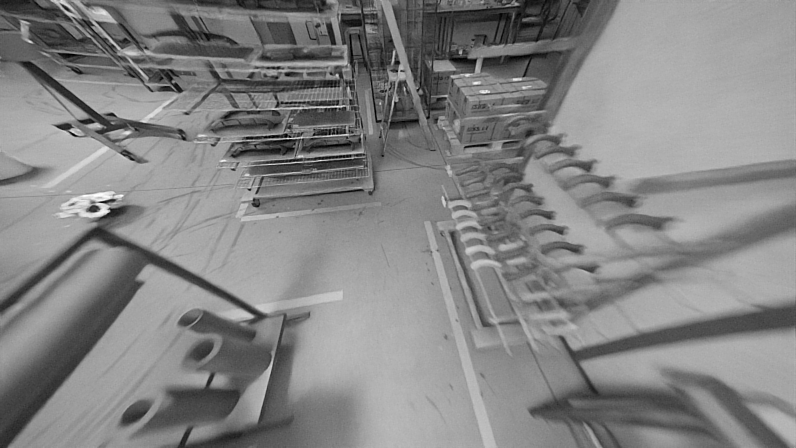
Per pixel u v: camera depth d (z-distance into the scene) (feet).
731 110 2.441
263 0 4.949
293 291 5.680
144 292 5.749
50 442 4.277
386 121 10.594
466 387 4.453
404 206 7.606
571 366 4.713
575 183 2.710
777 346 2.436
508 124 3.759
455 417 4.190
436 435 4.050
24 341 1.977
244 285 5.799
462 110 8.699
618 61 3.280
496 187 8.242
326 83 6.230
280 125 6.109
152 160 9.119
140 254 2.735
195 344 3.219
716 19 2.518
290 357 4.781
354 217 7.278
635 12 3.098
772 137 2.269
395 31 6.555
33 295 2.151
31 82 12.713
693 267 2.538
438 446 3.974
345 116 6.479
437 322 5.194
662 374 3.308
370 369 4.627
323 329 5.108
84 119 9.896
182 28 5.472
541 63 17.048
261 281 5.861
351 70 7.687
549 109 4.017
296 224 7.085
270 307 5.435
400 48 6.859
